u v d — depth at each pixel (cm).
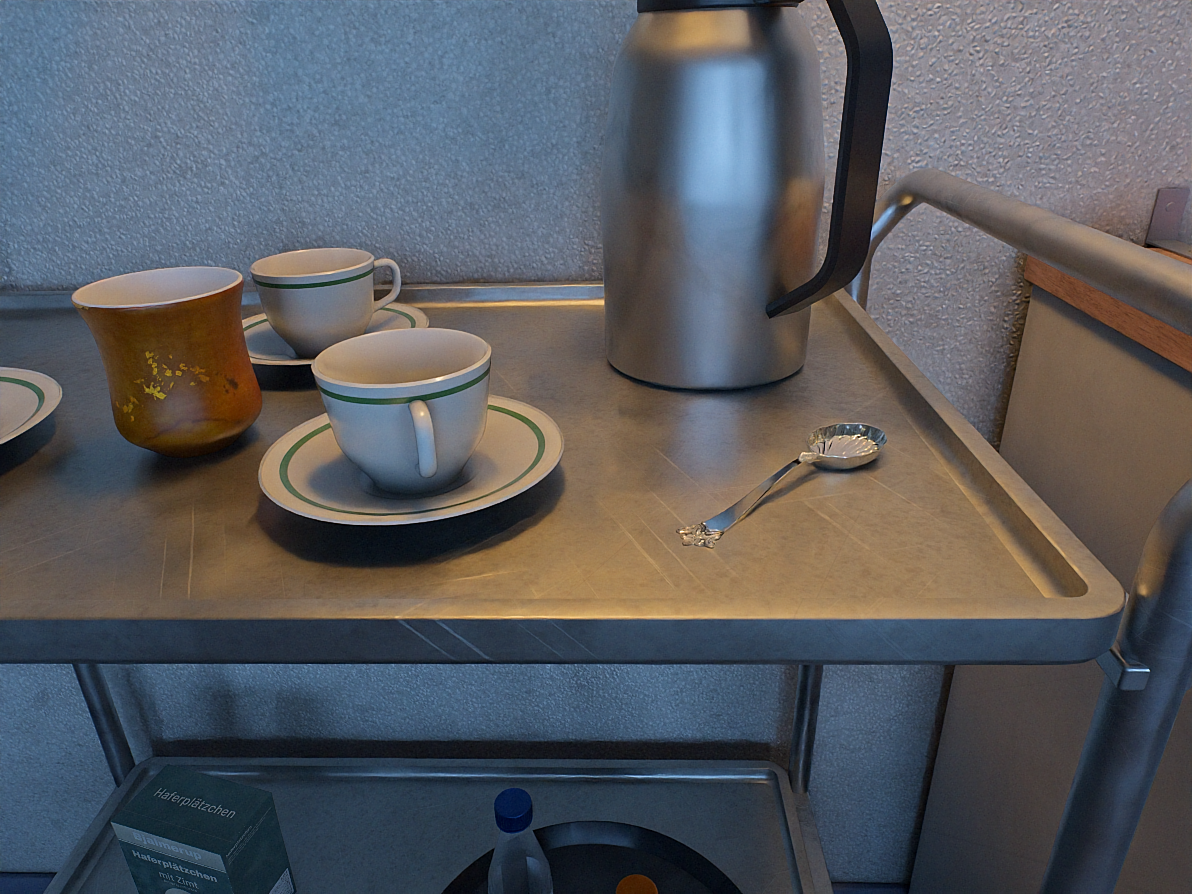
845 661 29.6
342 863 85.4
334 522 35.1
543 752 100.6
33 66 69.5
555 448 41.0
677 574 34.1
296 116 70.5
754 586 33.2
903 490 40.0
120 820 74.5
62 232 75.5
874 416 47.9
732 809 90.1
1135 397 57.9
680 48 44.9
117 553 36.7
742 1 44.4
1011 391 76.3
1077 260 40.5
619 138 48.8
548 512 39.0
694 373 51.2
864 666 93.4
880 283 74.9
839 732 97.7
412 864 85.1
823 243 73.6
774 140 46.0
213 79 69.5
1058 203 71.5
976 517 37.5
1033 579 33.1
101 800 106.8
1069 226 42.5
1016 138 69.3
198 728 100.9
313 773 95.7
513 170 71.8
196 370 42.6
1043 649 29.0
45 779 105.5
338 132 71.0
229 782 78.1
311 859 85.9
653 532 37.1
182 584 34.4
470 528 37.9
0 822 109.2
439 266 75.6
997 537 36.0
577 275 75.5
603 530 37.4
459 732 99.7
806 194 48.3
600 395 52.0
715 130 45.4
